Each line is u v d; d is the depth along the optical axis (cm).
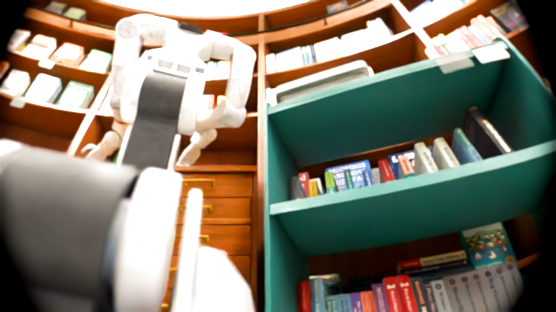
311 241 76.0
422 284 58.7
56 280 16.3
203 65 81.0
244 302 26.3
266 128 79.1
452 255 83.1
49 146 150.2
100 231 17.9
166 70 72.3
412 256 111.0
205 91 179.9
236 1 229.2
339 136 94.2
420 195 57.9
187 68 78.7
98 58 171.2
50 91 141.8
